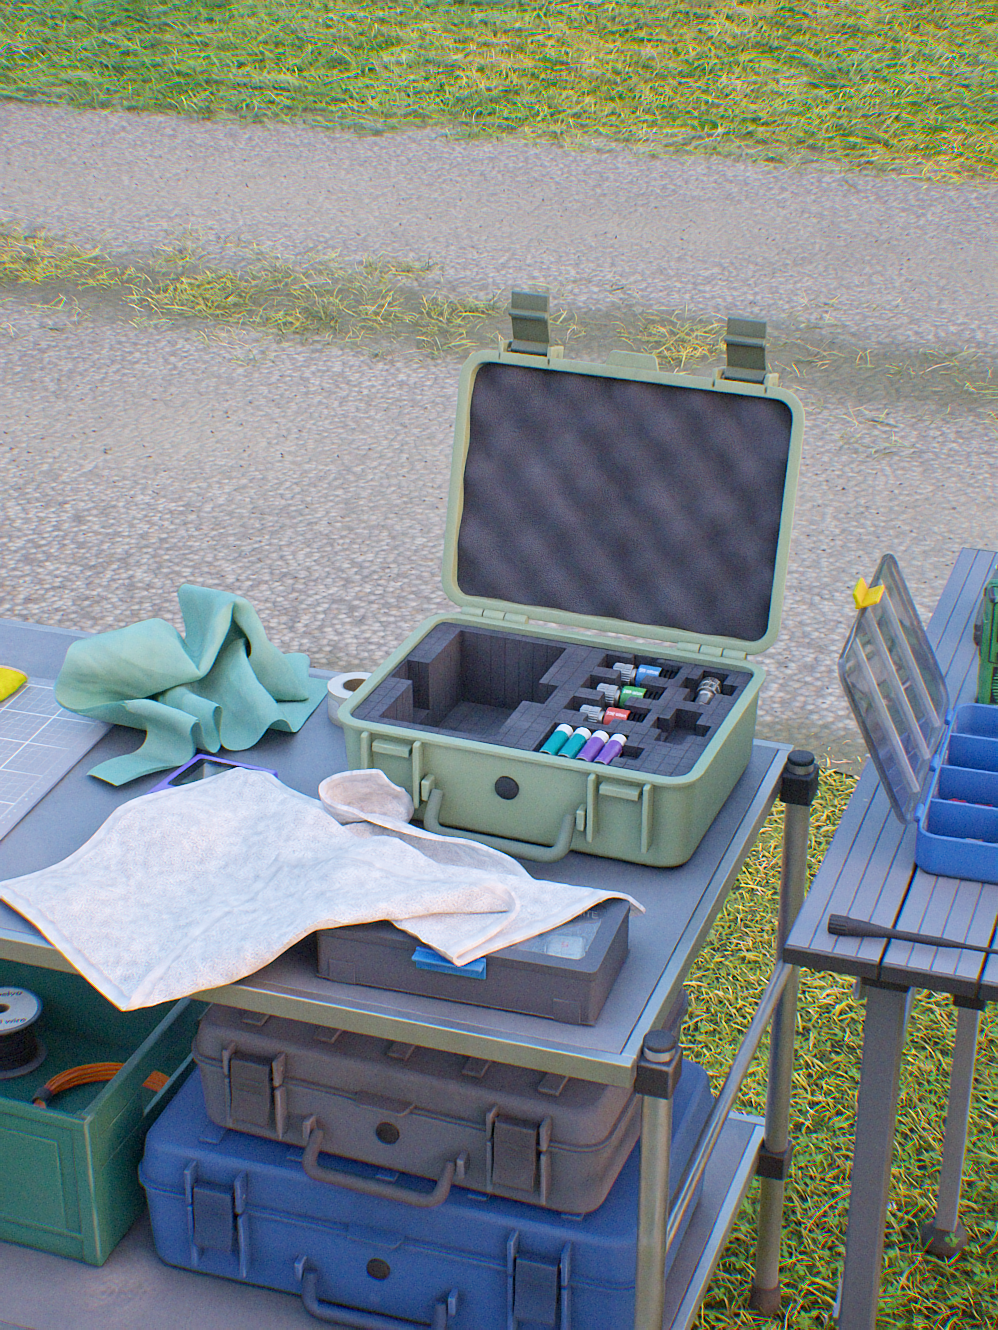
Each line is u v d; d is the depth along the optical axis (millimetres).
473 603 2125
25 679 2172
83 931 1807
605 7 7957
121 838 1904
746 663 2034
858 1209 1739
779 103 6787
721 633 2059
